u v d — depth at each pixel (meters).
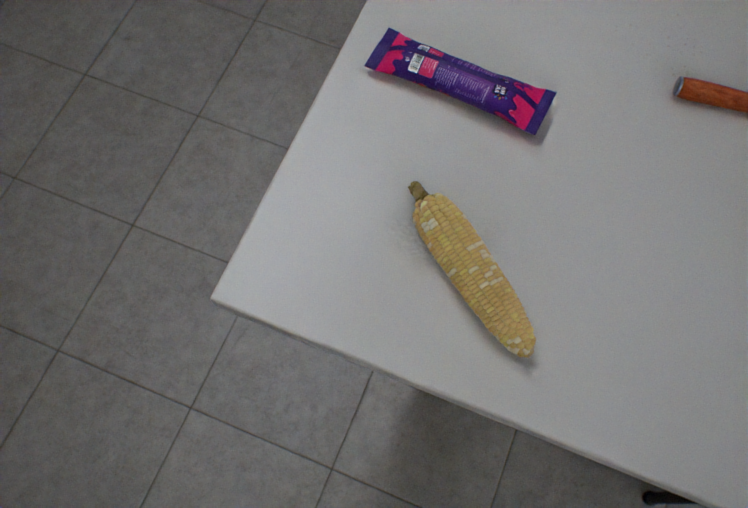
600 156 0.709
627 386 0.621
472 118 0.726
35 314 1.407
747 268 0.664
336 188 0.695
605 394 0.618
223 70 1.632
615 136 0.718
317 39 1.667
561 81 0.744
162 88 1.613
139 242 1.467
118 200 1.504
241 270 0.661
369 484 1.286
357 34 0.766
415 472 1.295
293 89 1.613
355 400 1.344
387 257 0.667
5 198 1.505
